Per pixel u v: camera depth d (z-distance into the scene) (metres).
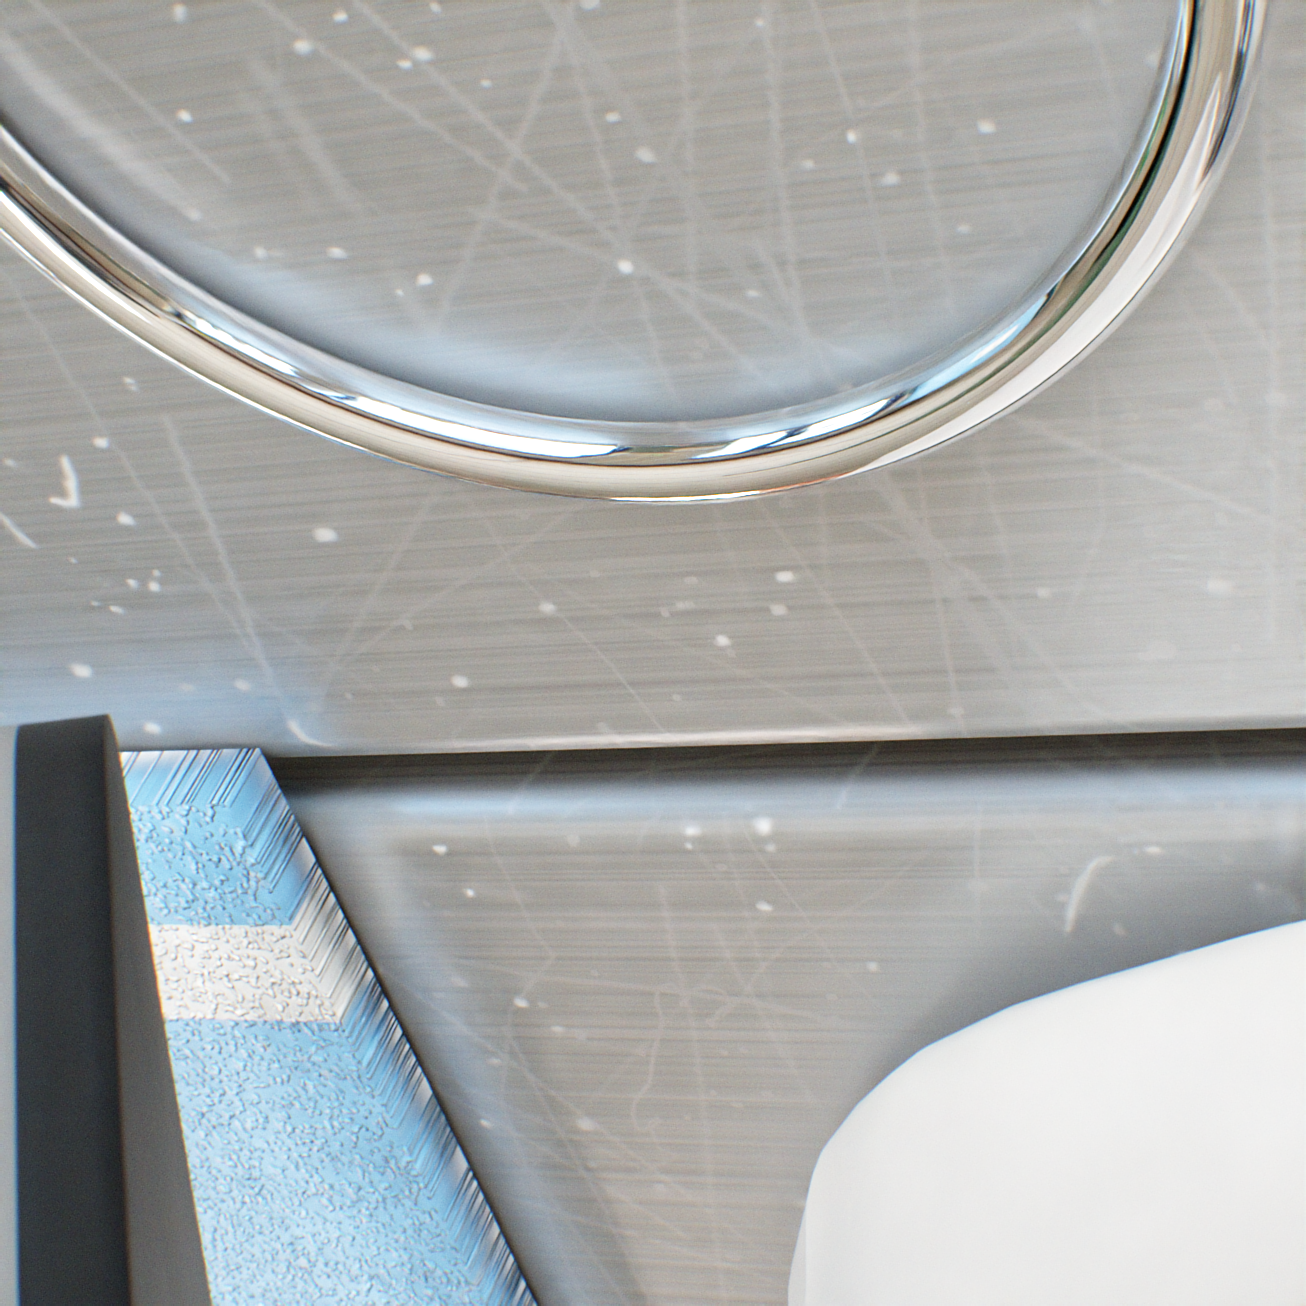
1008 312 0.141
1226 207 0.137
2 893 0.054
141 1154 0.053
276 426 0.165
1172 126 0.130
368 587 0.171
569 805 0.180
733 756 0.178
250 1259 0.214
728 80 0.141
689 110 0.142
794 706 0.167
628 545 0.163
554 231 0.150
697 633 0.166
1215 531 0.149
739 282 0.148
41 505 0.175
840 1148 0.178
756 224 0.146
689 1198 0.201
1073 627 0.157
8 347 0.168
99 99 0.153
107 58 0.151
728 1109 0.193
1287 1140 0.155
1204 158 0.130
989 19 0.134
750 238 0.146
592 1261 0.210
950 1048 0.171
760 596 0.162
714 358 0.152
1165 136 0.130
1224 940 0.169
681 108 0.142
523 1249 0.212
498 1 0.142
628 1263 0.209
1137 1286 0.154
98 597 0.179
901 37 0.136
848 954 0.180
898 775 0.172
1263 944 0.159
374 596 0.172
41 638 0.184
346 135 0.150
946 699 0.163
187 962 0.192
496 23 0.142
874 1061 0.186
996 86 0.136
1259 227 0.137
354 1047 0.193
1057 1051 0.164
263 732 0.183
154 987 0.064
